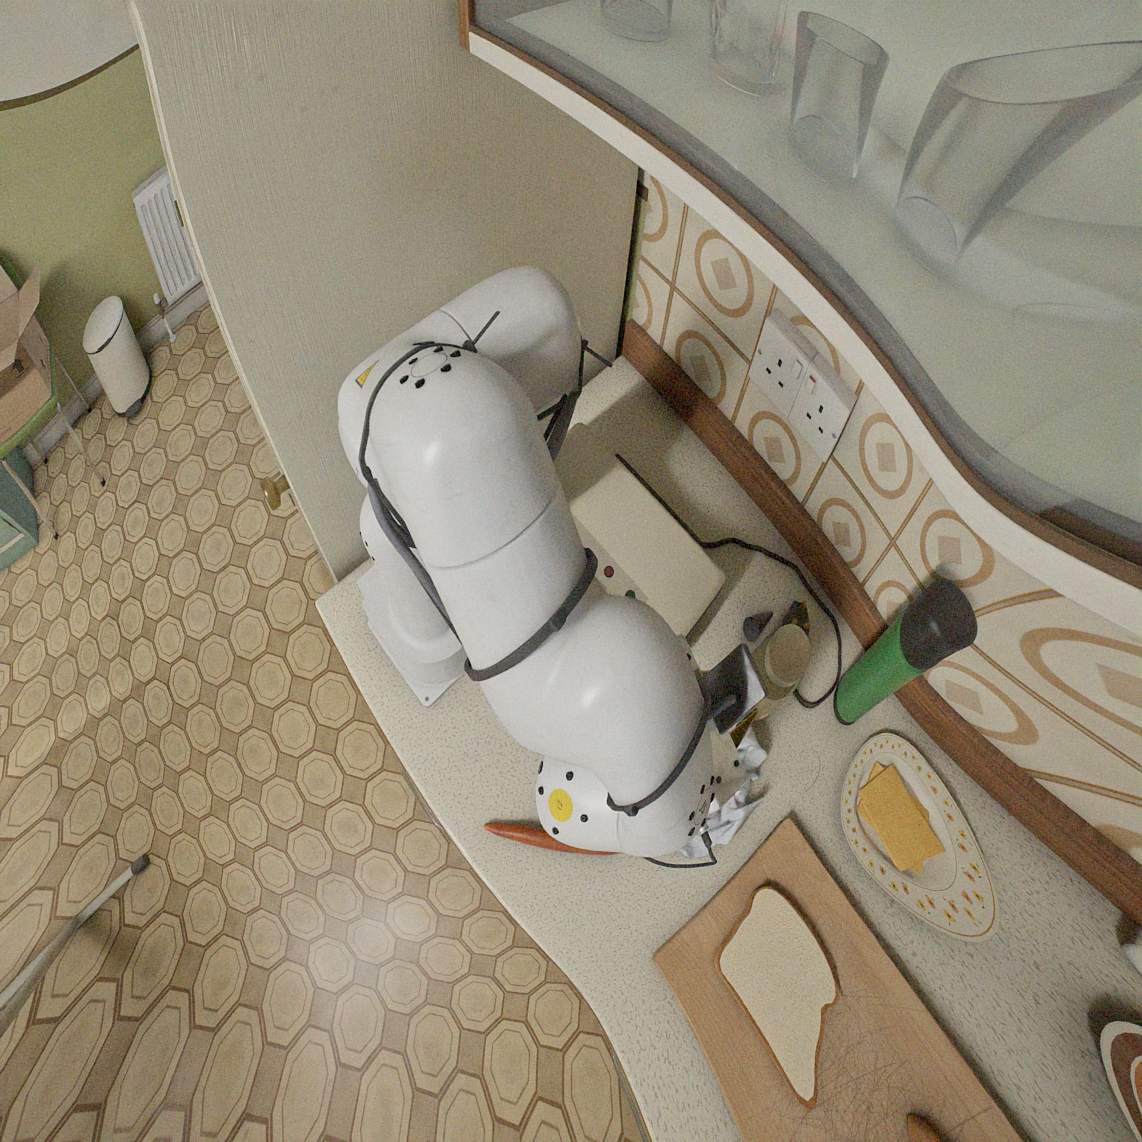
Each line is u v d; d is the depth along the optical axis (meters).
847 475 0.647
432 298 0.642
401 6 0.419
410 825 1.393
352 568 0.824
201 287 2.378
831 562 0.707
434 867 1.326
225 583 1.764
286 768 1.465
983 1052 0.468
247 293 0.482
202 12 0.306
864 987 0.462
